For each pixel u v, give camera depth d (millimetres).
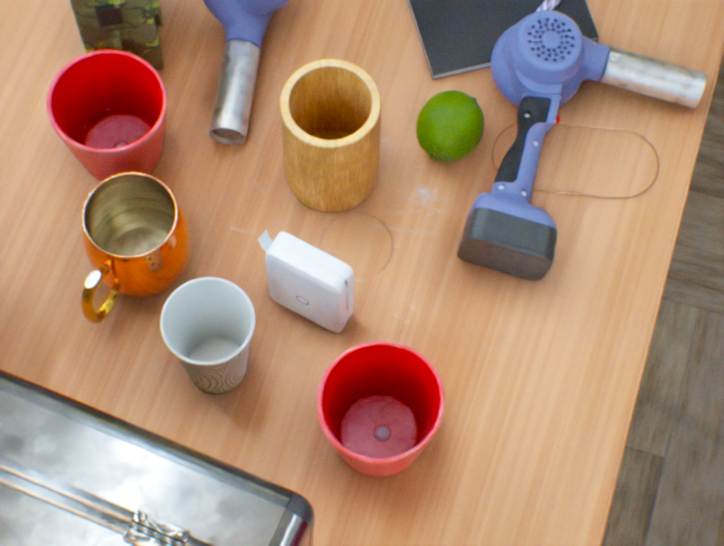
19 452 1133
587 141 1535
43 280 1473
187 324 1401
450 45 1568
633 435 2229
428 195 1510
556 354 1445
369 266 1480
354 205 1500
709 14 1594
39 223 1497
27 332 1452
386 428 1405
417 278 1475
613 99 1554
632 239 1492
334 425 1388
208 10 1595
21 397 1154
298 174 1455
